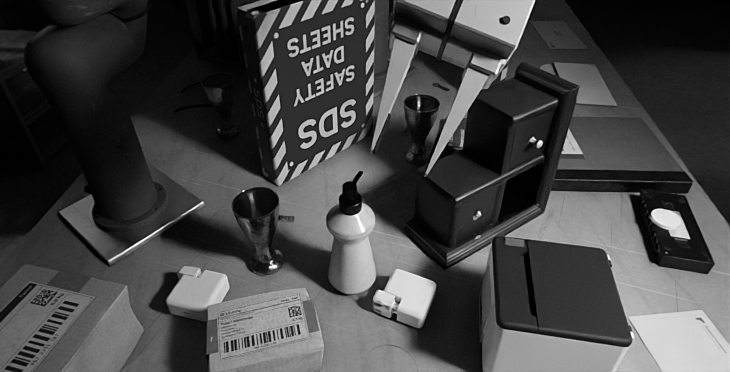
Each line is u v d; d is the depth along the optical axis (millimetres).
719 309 665
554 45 1370
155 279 718
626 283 702
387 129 1037
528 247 605
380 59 1183
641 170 871
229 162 949
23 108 2204
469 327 647
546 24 1497
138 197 782
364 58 900
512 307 534
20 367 508
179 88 1197
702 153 2307
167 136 1025
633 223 800
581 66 1249
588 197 853
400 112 1092
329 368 602
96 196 767
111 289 589
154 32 3608
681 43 3326
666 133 2447
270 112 793
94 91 655
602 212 822
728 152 2311
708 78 2913
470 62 362
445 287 700
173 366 607
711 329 638
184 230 799
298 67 794
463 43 369
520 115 660
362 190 876
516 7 350
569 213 821
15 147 2301
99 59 652
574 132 972
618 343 501
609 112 1081
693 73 2967
